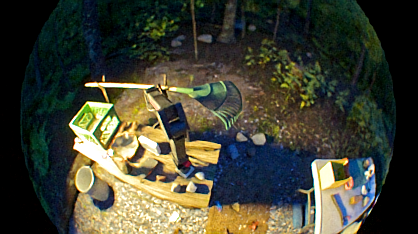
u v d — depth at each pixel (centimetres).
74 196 80.1
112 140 86.3
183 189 66.6
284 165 144.2
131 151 79.2
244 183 130.9
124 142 84.8
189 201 61.6
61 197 58.5
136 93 248.2
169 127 44.0
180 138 49.4
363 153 127.3
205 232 92.6
